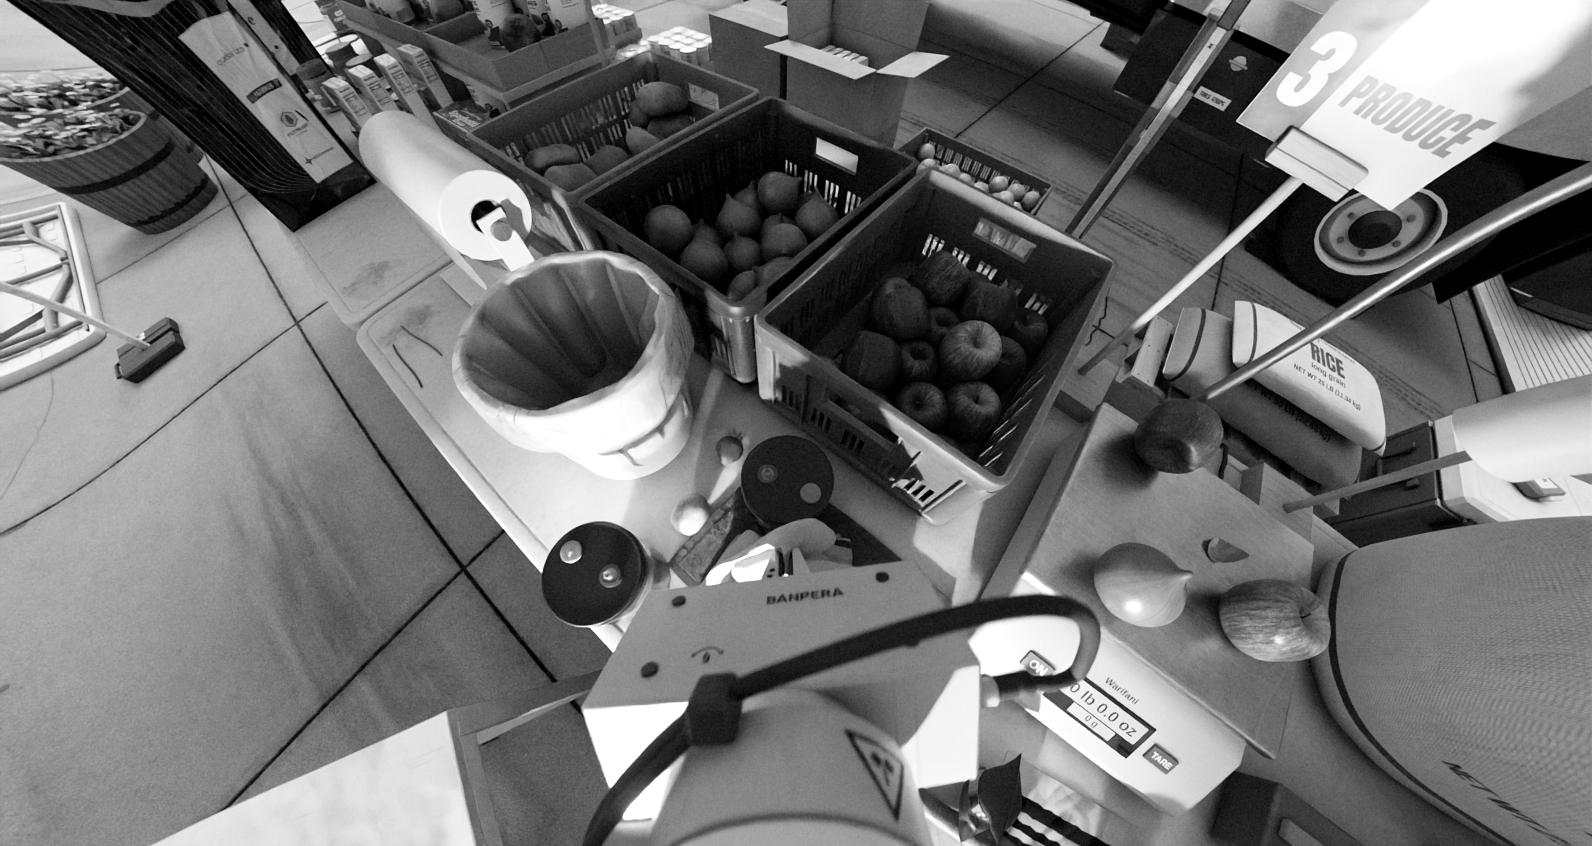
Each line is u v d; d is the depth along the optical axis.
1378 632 0.348
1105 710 0.349
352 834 0.356
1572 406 0.141
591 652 1.044
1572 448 0.142
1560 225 1.199
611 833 0.096
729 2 3.216
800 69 1.415
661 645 0.145
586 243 0.558
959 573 0.466
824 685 0.119
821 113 1.501
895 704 0.121
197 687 0.913
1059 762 0.381
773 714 0.098
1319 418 1.069
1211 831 0.348
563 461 0.509
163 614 0.986
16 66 2.807
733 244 0.590
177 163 1.717
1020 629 0.375
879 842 0.072
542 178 0.506
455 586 1.098
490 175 0.398
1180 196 2.157
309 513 1.163
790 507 0.365
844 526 0.483
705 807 0.079
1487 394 1.622
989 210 0.532
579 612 0.322
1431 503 0.945
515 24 0.638
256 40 0.514
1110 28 3.115
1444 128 0.206
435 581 1.100
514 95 0.671
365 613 1.047
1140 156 1.353
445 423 0.526
